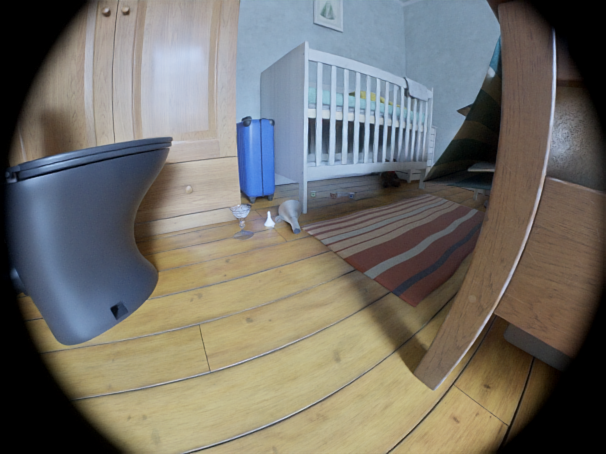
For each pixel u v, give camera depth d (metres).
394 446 0.198
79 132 0.550
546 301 0.144
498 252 0.191
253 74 1.379
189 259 0.704
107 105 0.588
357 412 0.264
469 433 0.182
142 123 0.702
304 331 0.449
